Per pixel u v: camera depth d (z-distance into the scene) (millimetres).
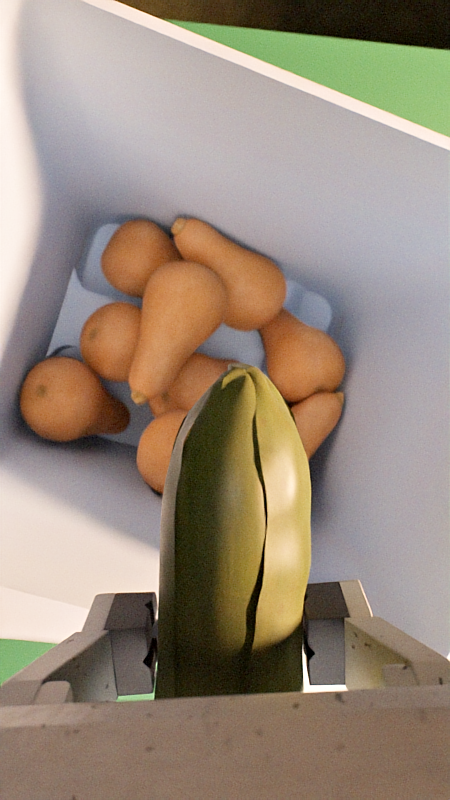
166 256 503
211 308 449
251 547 117
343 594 137
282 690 126
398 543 350
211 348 571
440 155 266
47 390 453
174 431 421
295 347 482
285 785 80
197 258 471
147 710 95
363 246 415
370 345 480
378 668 121
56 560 289
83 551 308
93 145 385
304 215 391
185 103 292
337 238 415
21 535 303
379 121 254
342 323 561
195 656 121
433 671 109
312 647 131
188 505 119
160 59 260
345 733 87
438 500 324
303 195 359
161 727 91
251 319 504
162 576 128
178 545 122
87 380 462
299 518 123
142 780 82
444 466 329
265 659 121
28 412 456
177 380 464
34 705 99
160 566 130
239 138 311
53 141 361
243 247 511
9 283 370
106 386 561
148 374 430
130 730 91
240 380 124
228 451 118
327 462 493
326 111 259
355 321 530
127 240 493
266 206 397
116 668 133
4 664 589
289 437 122
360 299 523
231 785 80
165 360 435
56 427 455
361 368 484
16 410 480
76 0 236
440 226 341
